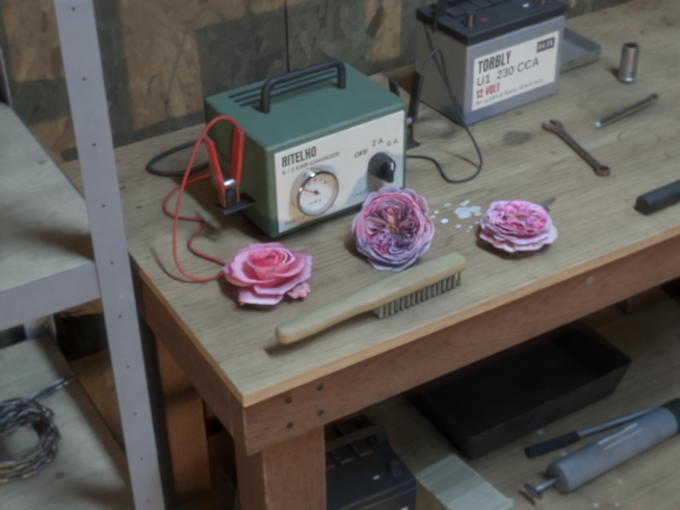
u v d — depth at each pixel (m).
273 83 1.549
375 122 1.569
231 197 1.551
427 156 1.757
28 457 1.623
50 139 1.783
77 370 2.026
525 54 1.834
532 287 1.512
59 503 1.602
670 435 2.142
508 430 2.117
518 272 1.523
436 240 1.585
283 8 1.881
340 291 1.496
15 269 1.321
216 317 1.457
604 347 2.276
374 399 1.479
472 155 1.766
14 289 1.296
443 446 2.162
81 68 1.205
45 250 1.351
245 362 1.386
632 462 2.121
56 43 1.712
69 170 1.749
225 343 1.415
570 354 2.356
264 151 1.498
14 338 1.927
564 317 1.598
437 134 1.819
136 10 1.752
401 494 1.840
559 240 1.580
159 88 1.837
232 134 1.562
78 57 1.197
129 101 1.821
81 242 1.363
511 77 1.840
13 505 1.601
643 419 2.131
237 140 1.519
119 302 1.376
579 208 1.643
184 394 1.933
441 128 1.834
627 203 1.652
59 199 1.439
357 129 1.557
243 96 1.608
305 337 1.422
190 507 2.050
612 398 2.260
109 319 1.380
